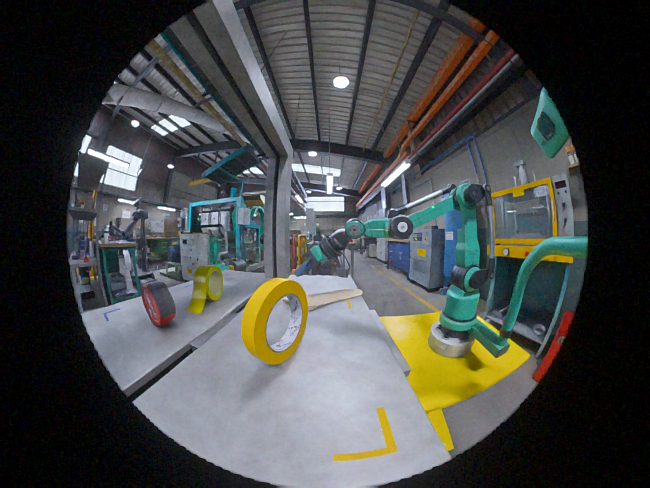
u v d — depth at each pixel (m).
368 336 0.206
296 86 2.596
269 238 0.550
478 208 1.504
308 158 6.772
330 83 2.471
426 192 2.912
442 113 1.985
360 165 6.665
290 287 0.178
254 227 4.122
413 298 1.906
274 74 2.148
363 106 3.074
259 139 0.423
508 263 0.832
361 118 3.605
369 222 0.305
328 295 0.393
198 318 0.199
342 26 0.887
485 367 0.112
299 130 4.605
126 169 2.131
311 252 0.324
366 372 0.128
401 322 0.431
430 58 1.063
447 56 0.761
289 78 2.324
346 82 1.824
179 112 1.329
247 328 0.116
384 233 0.301
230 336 0.178
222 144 5.047
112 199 1.584
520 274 0.106
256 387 0.094
